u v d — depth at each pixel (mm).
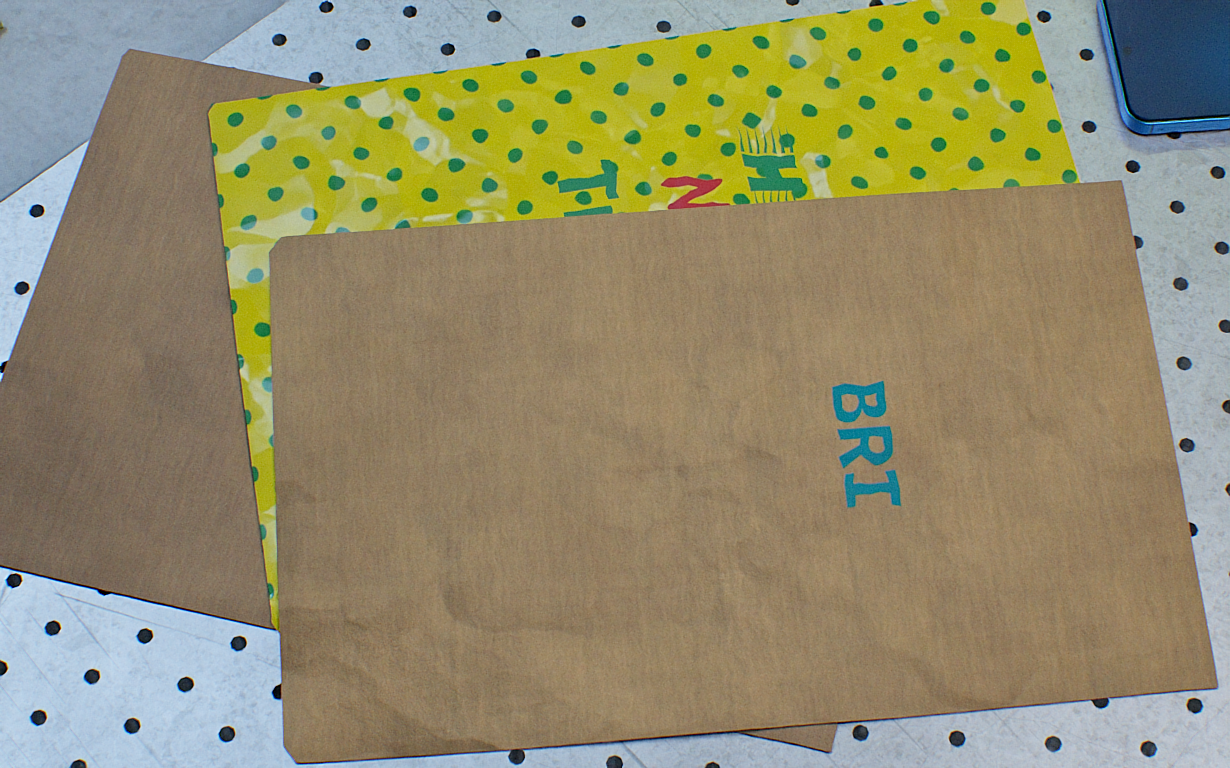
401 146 1133
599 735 1009
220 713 1014
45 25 1376
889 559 1044
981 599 1037
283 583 1036
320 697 1016
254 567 1042
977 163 1132
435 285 1100
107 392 1079
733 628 1030
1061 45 1163
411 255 1107
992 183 1127
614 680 1019
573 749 1009
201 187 1125
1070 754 1008
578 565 1041
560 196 1122
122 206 1120
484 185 1124
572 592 1036
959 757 1007
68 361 1085
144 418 1073
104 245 1111
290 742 1007
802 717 1012
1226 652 1027
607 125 1139
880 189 1125
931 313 1095
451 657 1023
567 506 1053
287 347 1086
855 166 1130
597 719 1012
